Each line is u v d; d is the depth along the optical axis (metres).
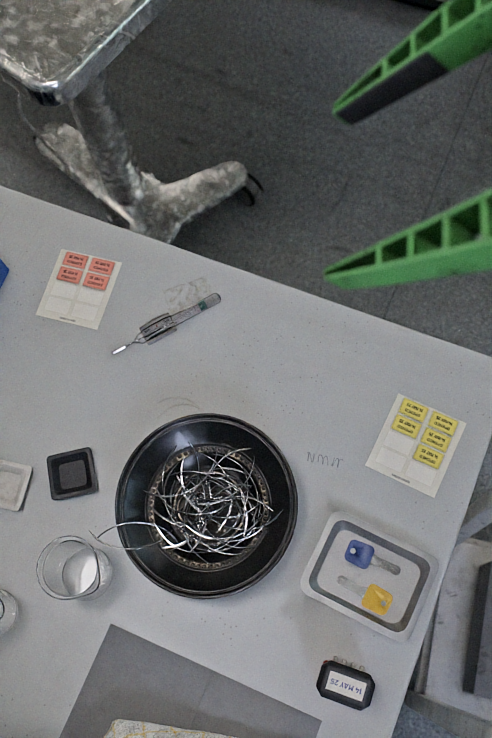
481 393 0.782
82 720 0.707
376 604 0.718
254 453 0.745
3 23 0.952
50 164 1.988
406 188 1.889
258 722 0.696
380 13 2.071
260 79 2.028
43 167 1.987
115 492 0.776
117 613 0.737
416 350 0.802
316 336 0.816
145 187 1.822
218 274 0.848
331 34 2.060
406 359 0.800
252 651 0.717
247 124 1.985
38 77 0.903
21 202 0.897
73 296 0.851
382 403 0.786
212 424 0.750
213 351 0.818
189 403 0.801
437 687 1.381
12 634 0.738
